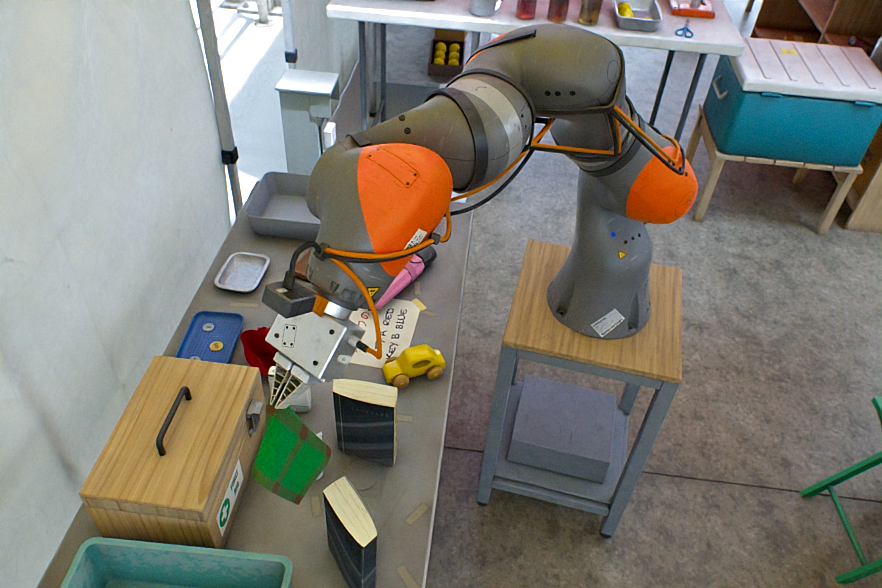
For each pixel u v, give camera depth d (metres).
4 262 1.217
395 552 1.171
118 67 1.559
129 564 1.073
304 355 0.843
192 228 2.005
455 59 3.502
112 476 1.075
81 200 1.455
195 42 1.859
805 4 3.762
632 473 1.744
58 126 1.338
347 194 0.797
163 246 1.867
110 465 1.089
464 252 1.749
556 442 1.889
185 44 1.806
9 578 1.363
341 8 2.598
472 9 2.595
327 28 3.308
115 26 1.528
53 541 1.503
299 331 0.850
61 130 1.346
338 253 0.799
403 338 1.526
